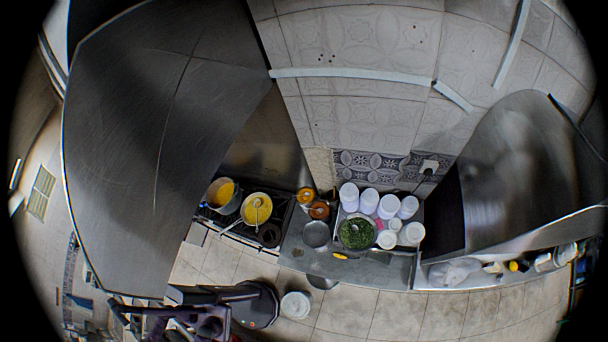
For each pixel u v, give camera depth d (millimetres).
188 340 783
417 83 422
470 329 846
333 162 931
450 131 565
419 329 1116
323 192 1331
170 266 263
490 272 615
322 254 1162
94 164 127
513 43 179
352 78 501
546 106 178
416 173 862
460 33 274
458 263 678
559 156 126
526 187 222
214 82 339
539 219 157
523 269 476
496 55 253
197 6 224
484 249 341
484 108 413
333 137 767
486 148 419
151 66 189
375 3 288
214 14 272
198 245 2141
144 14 134
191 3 208
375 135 681
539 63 150
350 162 890
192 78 279
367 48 403
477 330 788
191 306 882
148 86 196
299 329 1420
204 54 288
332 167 978
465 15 224
